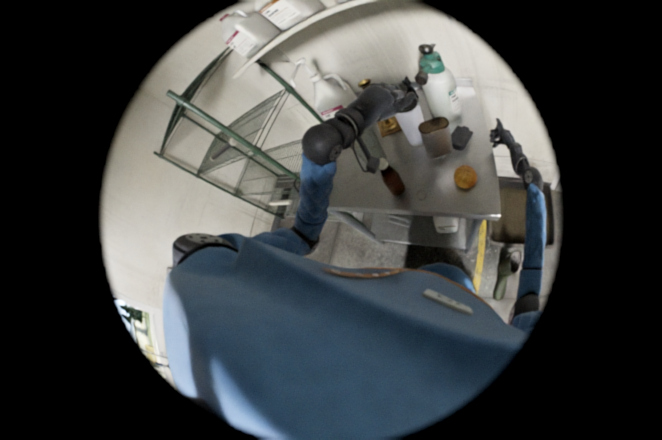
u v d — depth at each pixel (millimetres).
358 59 651
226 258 203
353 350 78
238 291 129
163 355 941
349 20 451
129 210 913
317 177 353
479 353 57
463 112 537
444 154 509
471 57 398
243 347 60
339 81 638
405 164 618
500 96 486
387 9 347
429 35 405
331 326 96
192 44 488
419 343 78
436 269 1058
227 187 1730
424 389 54
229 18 320
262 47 479
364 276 222
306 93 933
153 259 1119
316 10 334
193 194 1448
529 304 172
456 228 959
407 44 497
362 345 83
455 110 508
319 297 119
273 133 1391
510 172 918
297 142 1455
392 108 337
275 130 1347
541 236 207
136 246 975
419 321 85
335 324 98
